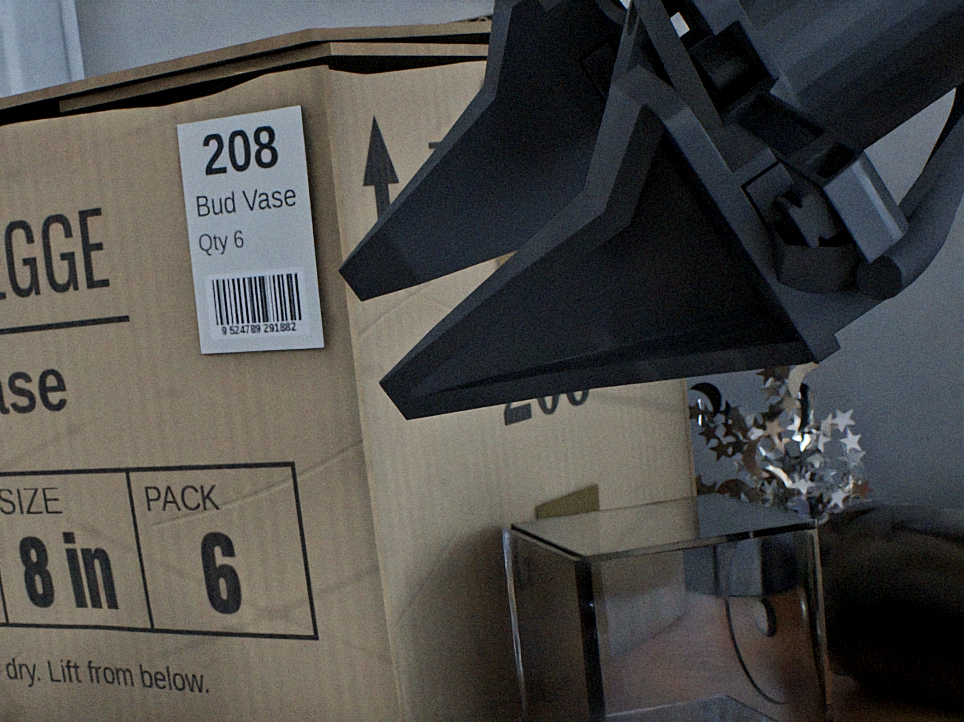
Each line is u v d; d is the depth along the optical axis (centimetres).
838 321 32.3
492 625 64.0
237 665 63.2
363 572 58.9
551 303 35.2
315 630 60.7
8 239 66.0
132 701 67.1
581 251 33.5
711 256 34.5
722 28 35.0
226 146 58.8
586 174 43.8
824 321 32.3
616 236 34.4
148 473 63.8
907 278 31.1
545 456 67.1
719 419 94.5
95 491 65.6
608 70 42.6
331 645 60.4
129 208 62.2
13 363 66.9
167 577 64.3
